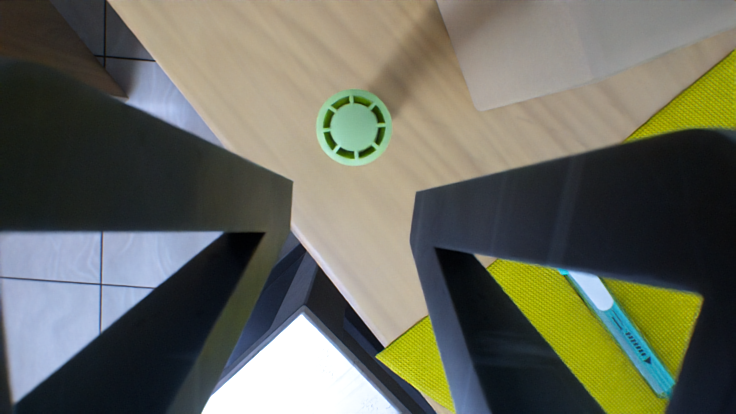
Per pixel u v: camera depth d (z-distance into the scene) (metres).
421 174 0.242
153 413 0.055
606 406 0.258
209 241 0.999
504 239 0.058
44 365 1.025
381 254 0.247
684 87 0.239
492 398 0.061
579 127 0.241
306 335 0.341
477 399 0.063
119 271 1.003
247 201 0.074
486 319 0.073
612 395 0.257
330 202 0.243
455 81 0.237
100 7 0.941
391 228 0.245
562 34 0.123
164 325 0.066
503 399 0.061
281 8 0.232
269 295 0.860
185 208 0.053
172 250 1.000
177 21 0.232
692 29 0.117
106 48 0.951
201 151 0.055
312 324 0.340
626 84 0.239
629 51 0.118
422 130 0.240
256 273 0.084
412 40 0.235
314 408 0.347
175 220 0.051
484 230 0.064
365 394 0.346
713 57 0.238
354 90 0.119
